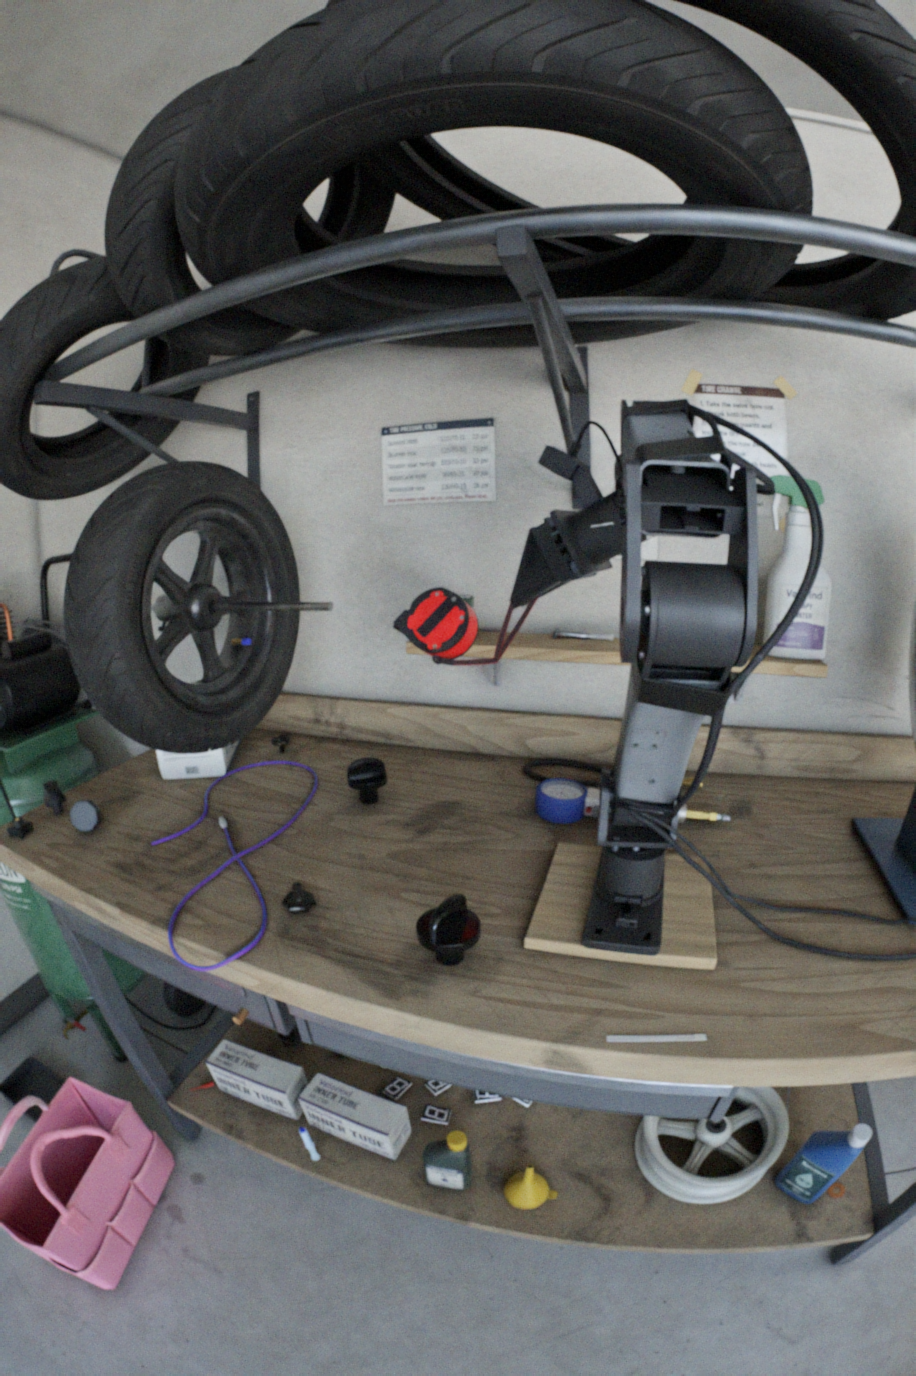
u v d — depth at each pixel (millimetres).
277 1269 611
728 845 654
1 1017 1042
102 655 545
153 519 572
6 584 1167
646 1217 618
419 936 469
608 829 544
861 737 773
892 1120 783
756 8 109
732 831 686
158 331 471
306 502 980
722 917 520
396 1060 490
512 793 831
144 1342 345
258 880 608
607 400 785
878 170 491
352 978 462
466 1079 469
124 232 366
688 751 435
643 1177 704
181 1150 859
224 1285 544
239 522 744
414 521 930
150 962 589
